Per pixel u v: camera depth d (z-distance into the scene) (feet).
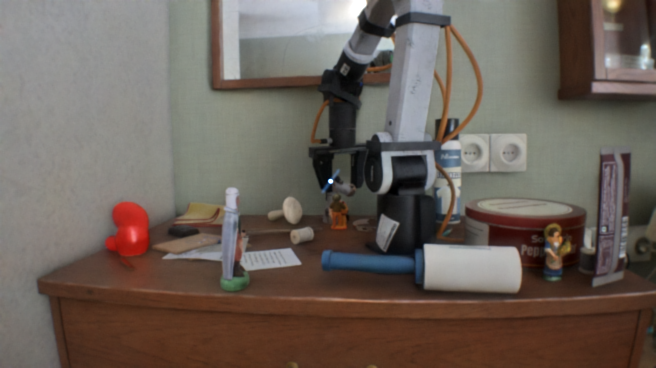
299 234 1.960
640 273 2.514
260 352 1.377
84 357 1.485
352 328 1.325
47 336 1.557
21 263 1.447
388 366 1.320
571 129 2.513
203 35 2.789
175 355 1.424
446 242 1.943
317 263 1.661
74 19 1.777
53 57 1.646
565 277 1.366
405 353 1.309
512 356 1.261
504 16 2.513
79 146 1.845
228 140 2.828
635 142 2.455
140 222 1.803
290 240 2.052
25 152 1.491
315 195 2.779
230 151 2.833
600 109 2.474
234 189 1.411
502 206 1.710
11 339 1.349
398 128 1.647
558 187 2.556
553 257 1.327
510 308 1.212
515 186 2.595
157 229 2.362
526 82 2.530
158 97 2.669
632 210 2.493
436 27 1.544
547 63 2.500
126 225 1.780
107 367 1.473
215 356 1.402
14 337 1.367
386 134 1.692
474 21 2.543
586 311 1.179
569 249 1.320
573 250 1.443
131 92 2.324
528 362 1.256
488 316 1.223
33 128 1.536
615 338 1.208
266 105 2.771
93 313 1.458
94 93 1.961
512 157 2.527
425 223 1.751
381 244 1.761
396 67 1.620
